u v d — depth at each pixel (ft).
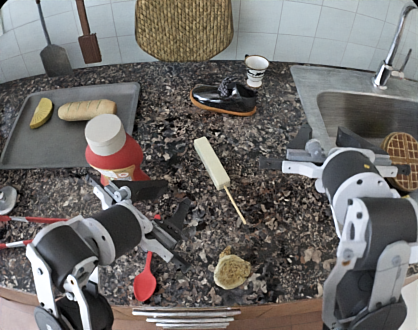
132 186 1.280
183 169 1.850
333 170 0.858
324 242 1.593
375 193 0.765
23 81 2.384
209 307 1.424
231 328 3.922
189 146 1.950
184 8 1.830
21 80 2.397
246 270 1.449
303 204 1.728
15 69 2.301
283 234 1.622
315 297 1.421
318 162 0.972
